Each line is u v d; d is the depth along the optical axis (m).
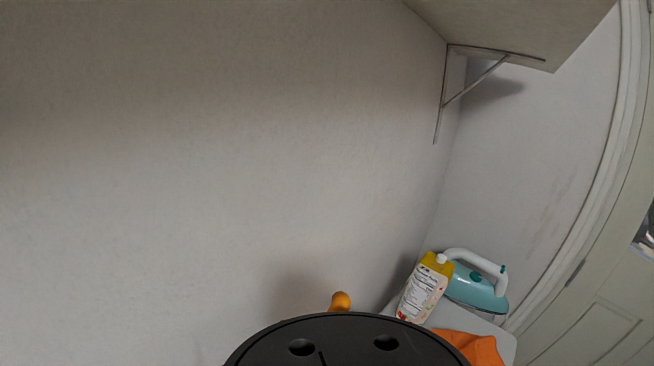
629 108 0.159
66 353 0.072
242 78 0.121
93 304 0.090
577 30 0.087
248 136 0.141
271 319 0.239
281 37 0.126
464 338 0.394
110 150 0.083
